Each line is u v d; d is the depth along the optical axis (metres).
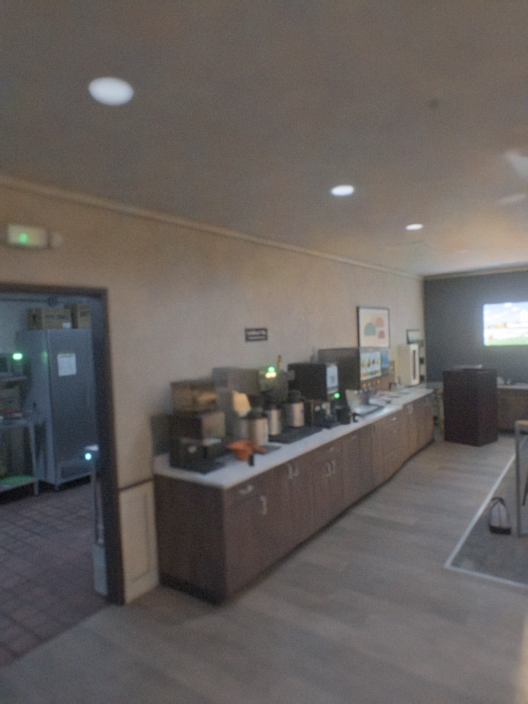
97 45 1.474
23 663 2.603
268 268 4.550
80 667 2.552
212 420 3.186
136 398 3.243
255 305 4.374
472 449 6.691
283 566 3.563
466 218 4.072
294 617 2.920
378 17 1.397
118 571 3.100
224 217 3.692
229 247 4.070
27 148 2.231
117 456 3.112
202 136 2.178
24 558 3.874
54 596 3.276
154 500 3.370
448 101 1.937
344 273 5.914
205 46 1.502
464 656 2.514
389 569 3.454
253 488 3.232
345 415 4.573
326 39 1.492
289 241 4.773
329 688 2.328
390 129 2.186
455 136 2.298
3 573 3.635
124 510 3.142
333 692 2.302
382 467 5.158
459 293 8.243
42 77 1.639
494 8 1.378
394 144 2.367
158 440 3.402
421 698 2.242
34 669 2.551
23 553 3.967
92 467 3.841
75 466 5.777
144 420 3.299
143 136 2.152
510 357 7.830
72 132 2.080
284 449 3.738
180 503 3.206
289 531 3.604
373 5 1.344
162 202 3.213
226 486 2.953
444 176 2.905
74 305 5.903
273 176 2.774
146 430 3.313
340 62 1.623
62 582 3.462
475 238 5.031
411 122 2.121
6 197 2.536
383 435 5.186
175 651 2.650
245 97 1.836
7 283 2.527
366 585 3.251
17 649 2.724
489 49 1.583
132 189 2.907
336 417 4.645
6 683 2.454
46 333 5.393
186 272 3.643
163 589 3.308
